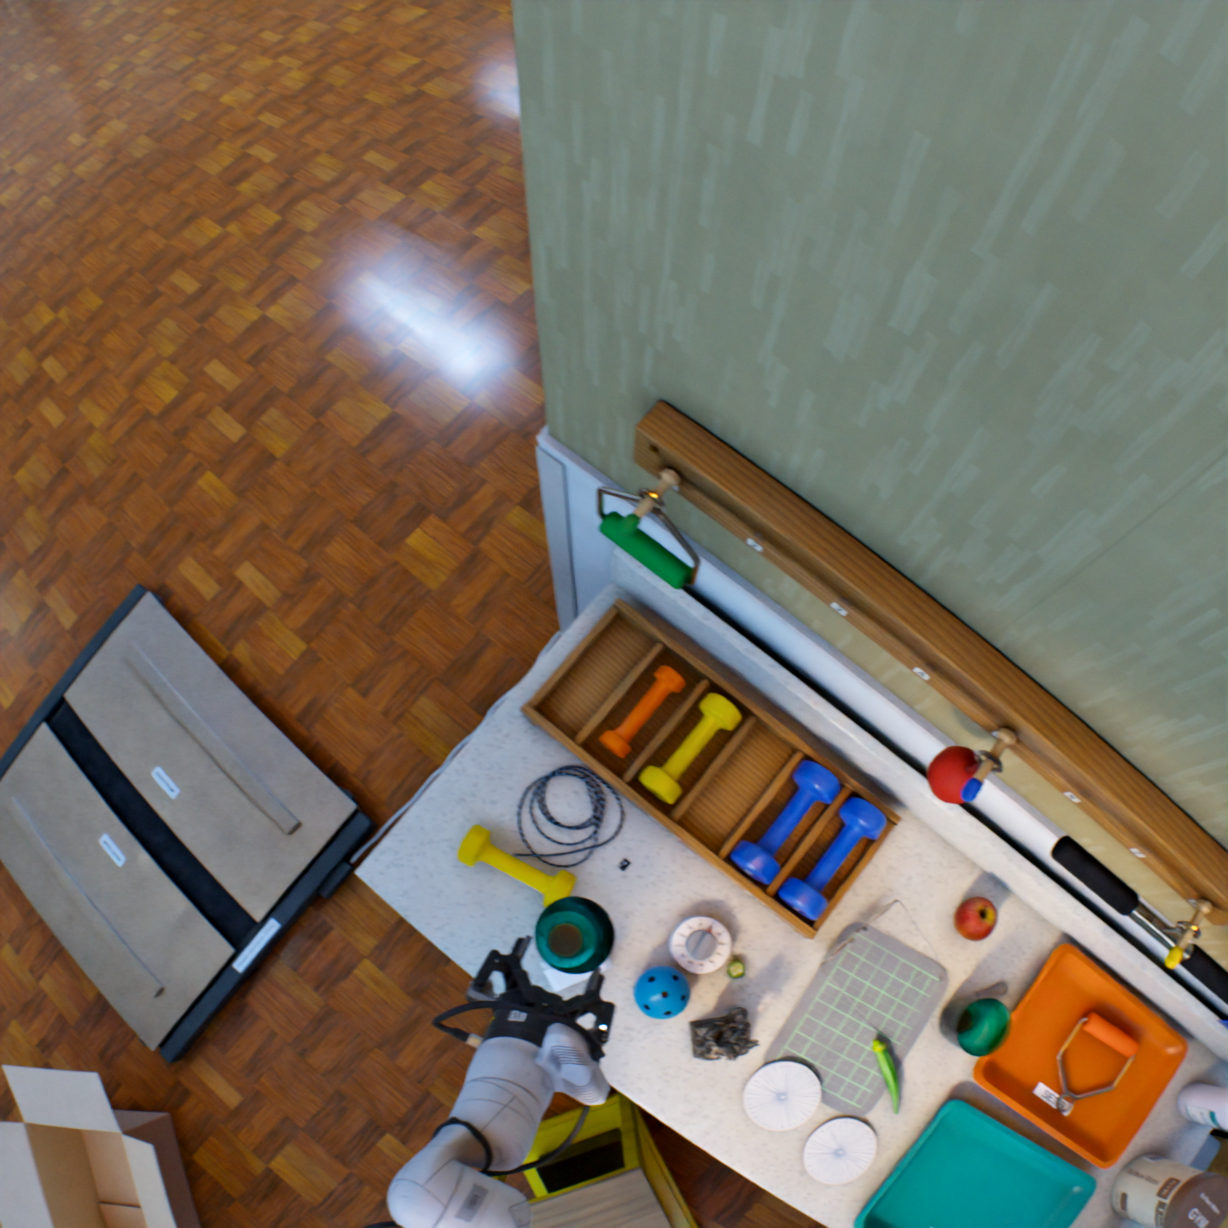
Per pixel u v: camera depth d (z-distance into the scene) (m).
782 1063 1.008
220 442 2.197
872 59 0.361
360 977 1.796
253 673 2.003
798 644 1.038
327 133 2.605
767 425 0.726
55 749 1.841
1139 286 0.363
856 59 0.368
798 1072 1.004
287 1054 1.725
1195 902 0.722
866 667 0.975
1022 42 0.296
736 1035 0.975
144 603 1.967
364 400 2.246
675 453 0.788
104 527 2.108
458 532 2.134
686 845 1.089
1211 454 0.408
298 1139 1.659
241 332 2.315
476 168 2.541
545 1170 1.462
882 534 0.737
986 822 1.062
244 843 1.805
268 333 2.314
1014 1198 0.947
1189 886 0.709
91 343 2.305
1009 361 0.477
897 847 1.111
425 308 2.348
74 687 1.893
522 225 2.459
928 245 0.448
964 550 0.668
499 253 2.420
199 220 2.469
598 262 0.689
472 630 2.058
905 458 0.630
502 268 2.401
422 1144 1.678
